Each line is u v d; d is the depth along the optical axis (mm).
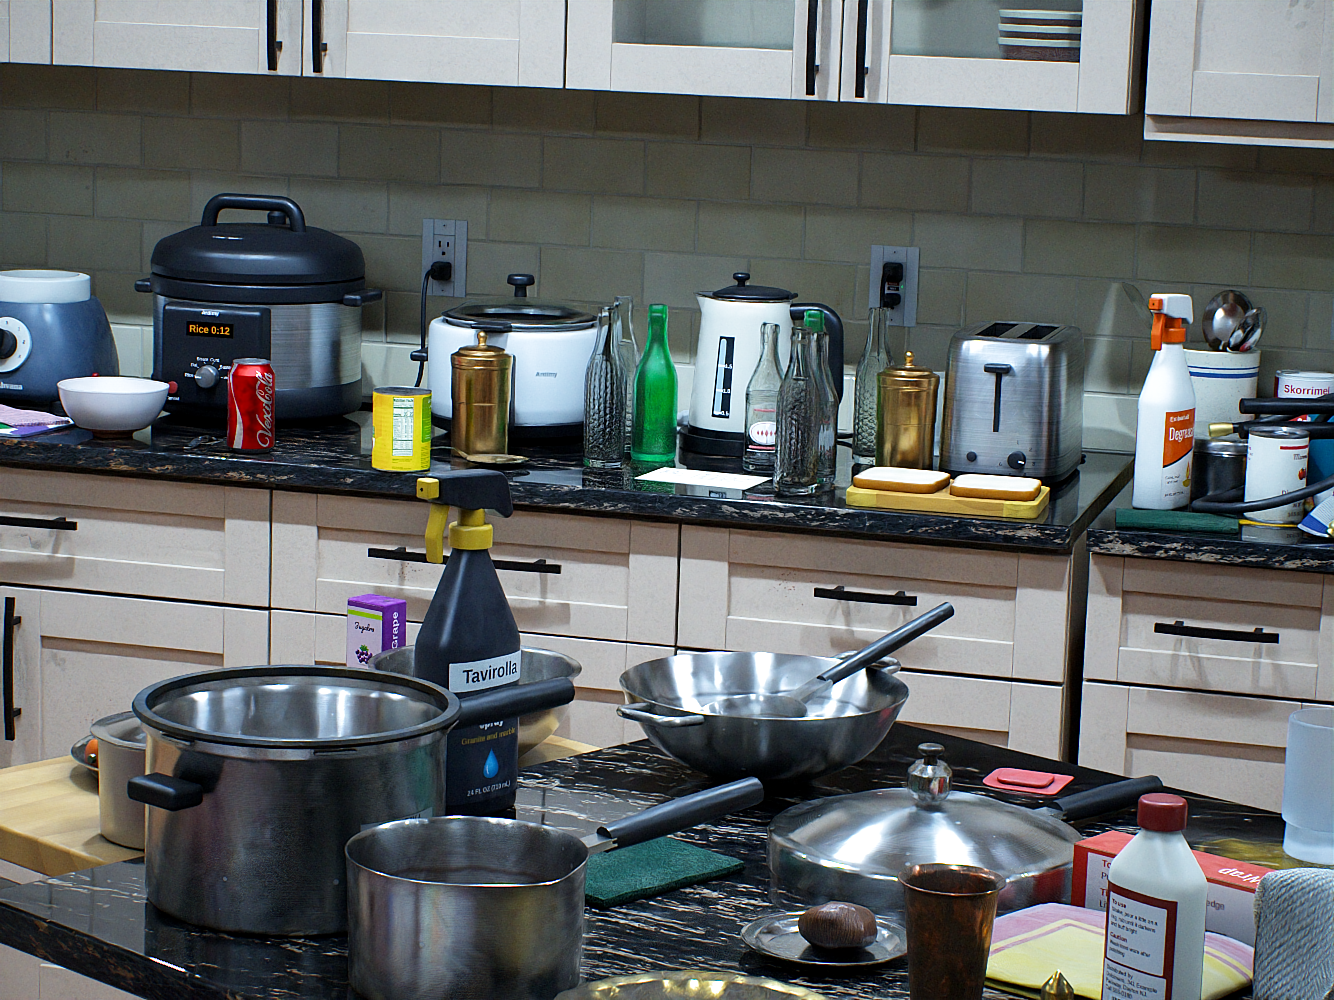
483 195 4656
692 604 4027
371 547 4145
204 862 2158
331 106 4700
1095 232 4417
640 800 2539
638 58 4225
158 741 2176
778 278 4553
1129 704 3891
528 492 4038
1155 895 1947
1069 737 4000
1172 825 1949
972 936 2016
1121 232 4407
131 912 2202
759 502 3956
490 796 2476
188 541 4217
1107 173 4400
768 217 4543
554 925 2021
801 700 2629
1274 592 3821
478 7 4283
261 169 4746
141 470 4183
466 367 4186
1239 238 4364
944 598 3943
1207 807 2577
